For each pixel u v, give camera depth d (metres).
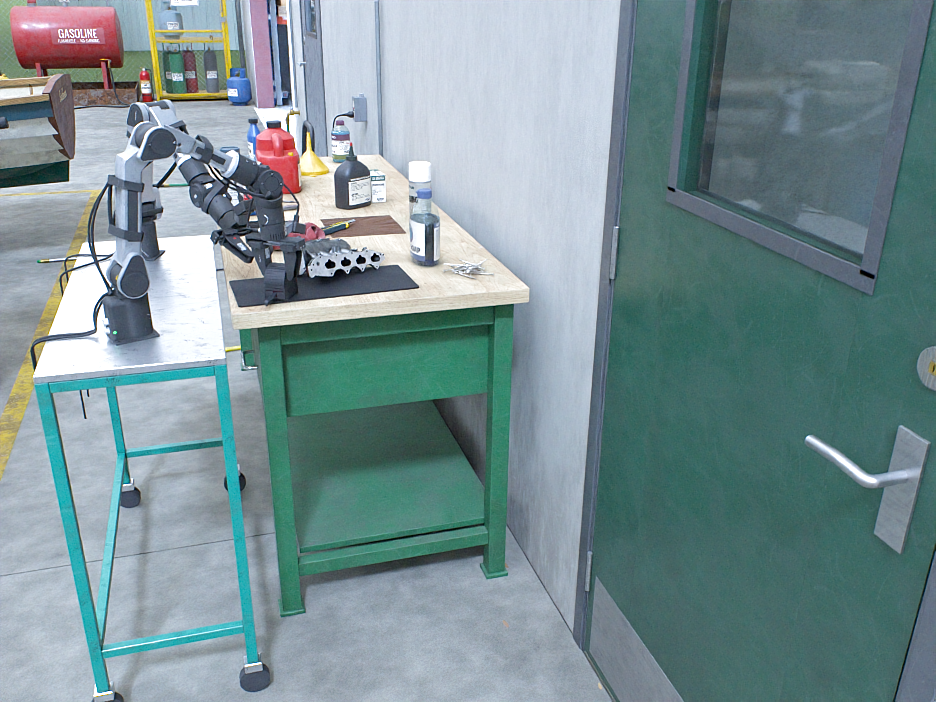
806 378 1.255
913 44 1.003
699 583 1.612
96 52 11.196
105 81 11.393
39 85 5.401
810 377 1.246
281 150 2.927
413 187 2.494
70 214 6.165
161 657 2.174
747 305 1.375
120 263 1.758
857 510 1.181
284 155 2.941
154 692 2.068
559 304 2.124
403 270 2.209
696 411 1.558
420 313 2.112
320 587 2.432
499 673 2.140
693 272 1.519
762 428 1.371
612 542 1.970
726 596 1.527
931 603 1.061
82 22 11.042
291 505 2.202
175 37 11.632
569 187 1.992
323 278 2.141
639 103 1.639
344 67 4.702
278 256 2.318
